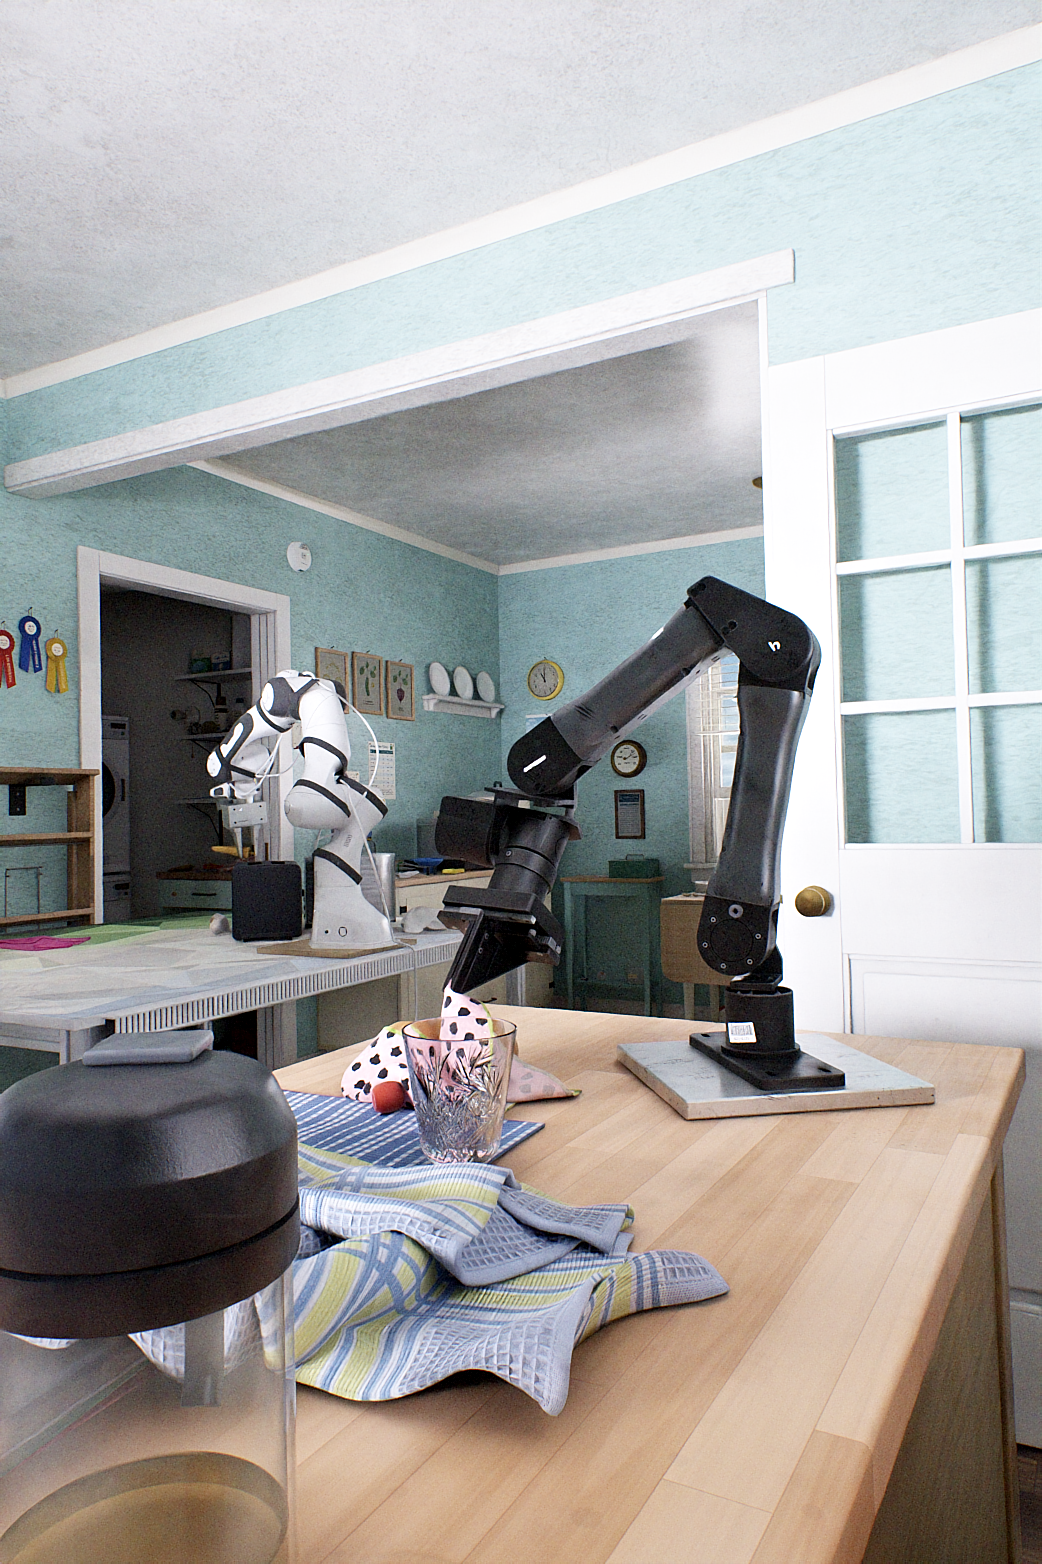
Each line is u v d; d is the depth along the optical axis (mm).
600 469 4563
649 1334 511
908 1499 606
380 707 5264
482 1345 443
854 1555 390
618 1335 511
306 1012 4733
